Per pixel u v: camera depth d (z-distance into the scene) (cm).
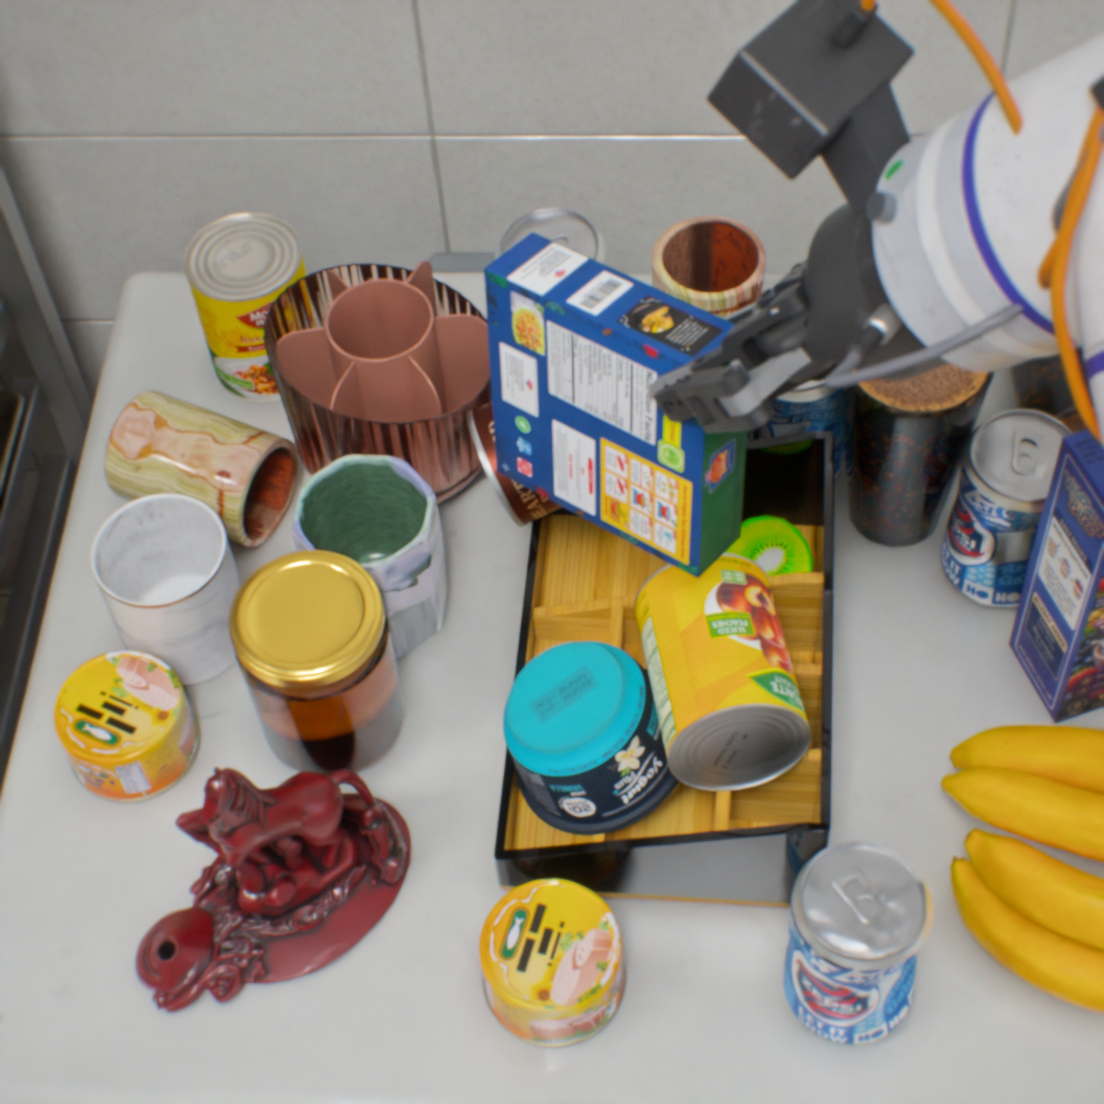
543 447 97.4
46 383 150.5
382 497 118.7
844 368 72.3
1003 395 128.7
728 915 108.8
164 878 111.8
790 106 71.6
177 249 152.0
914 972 103.6
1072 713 114.1
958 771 113.2
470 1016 106.2
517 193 145.2
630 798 104.9
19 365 164.6
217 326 126.0
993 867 104.0
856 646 118.3
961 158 68.7
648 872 105.8
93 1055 105.9
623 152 141.3
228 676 119.3
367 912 109.2
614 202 145.5
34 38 135.4
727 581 103.7
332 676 105.4
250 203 147.5
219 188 146.4
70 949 109.6
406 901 110.2
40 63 137.2
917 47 132.1
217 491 119.7
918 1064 103.4
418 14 132.1
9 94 139.8
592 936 103.6
